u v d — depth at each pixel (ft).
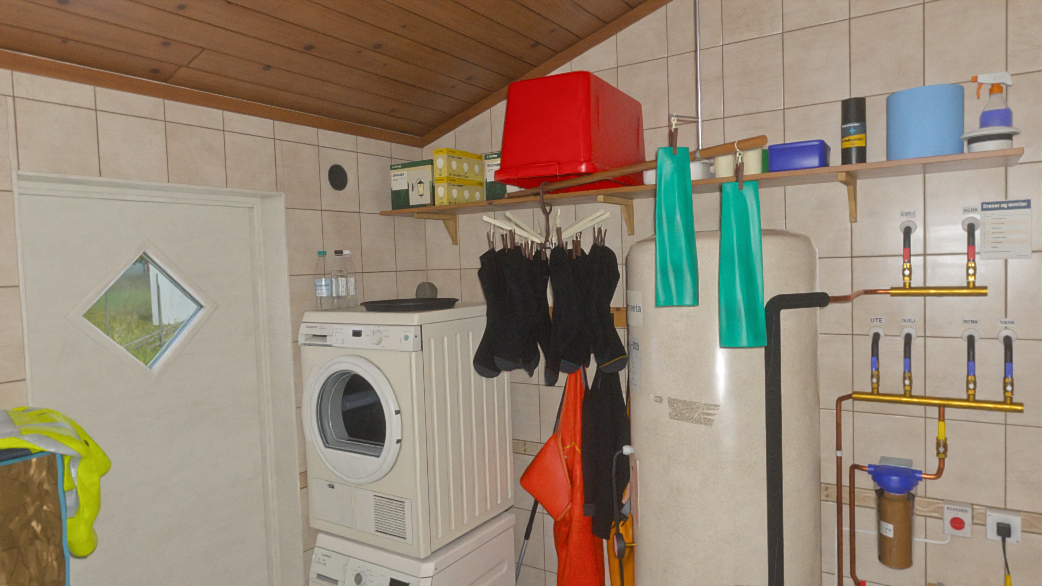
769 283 6.064
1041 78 6.219
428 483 7.556
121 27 6.005
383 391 7.473
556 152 7.072
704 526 6.265
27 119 6.005
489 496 8.546
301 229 8.522
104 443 7.063
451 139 10.109
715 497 6.208
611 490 8.315
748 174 6.956
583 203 8.843
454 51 8.127
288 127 8.357
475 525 8.296
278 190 8.233
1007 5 6.330
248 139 7.884
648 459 6.680
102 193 6.928
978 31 6.459
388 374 7.586
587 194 7.801
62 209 6.733
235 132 7.749
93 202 6.975
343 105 8.663
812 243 6.459
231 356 8.304
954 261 6.680
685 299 5.429
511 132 7.404
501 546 8.560
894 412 7.054
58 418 5.466
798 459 6.253
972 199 6.567
